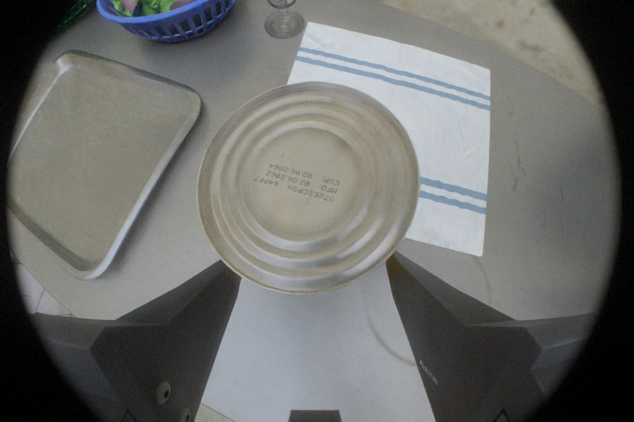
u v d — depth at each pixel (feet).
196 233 0.994
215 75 1.202
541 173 1.076
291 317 0.914
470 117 1.144
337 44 1.252
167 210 1.018
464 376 0.218
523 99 1.187
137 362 0.186
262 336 0.895
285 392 0.844
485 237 0.997
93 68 1.206
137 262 0.960
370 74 1.198
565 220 1.017
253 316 0.914
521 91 1.200
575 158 1.102
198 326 0.275
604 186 1.064
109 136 1.109
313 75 1.197
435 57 1.239
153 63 1.227
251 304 0.925
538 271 0.958
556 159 1.098
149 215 1.012
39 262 0.948
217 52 1.242
